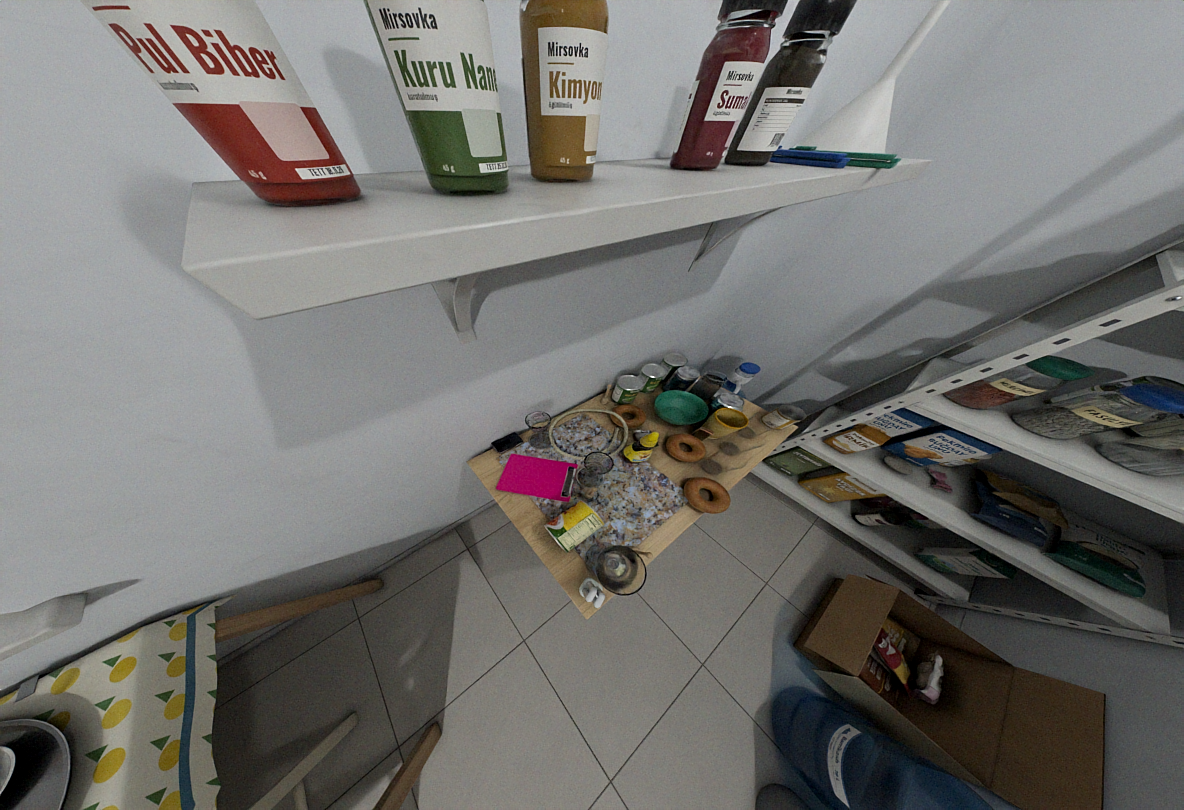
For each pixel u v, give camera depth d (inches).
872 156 10.26
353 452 16.52
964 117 22.90
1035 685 27.36
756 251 26.48
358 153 7.13
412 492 25.99
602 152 10.65
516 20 6.85
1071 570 27.84
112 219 5.90
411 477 23.41
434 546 44.28
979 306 28.33
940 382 24.29
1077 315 24.70
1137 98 18.34
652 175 7.95
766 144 9.53
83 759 13.66
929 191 26.28
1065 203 22.09
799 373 46.08
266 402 11.03
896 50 15.32
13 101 4.54
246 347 9.15
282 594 27.94
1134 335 23.38
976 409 25.97
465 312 11.79
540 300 15.19
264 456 13.08
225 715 31.49
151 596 16.59
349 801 27.63
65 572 12.02
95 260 6.19
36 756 13.63
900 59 10.96
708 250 19.88
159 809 13.48
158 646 17.23
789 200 8.53
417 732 30.81
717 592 40.45
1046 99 20.30
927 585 38.32
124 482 10.39
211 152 5.93
